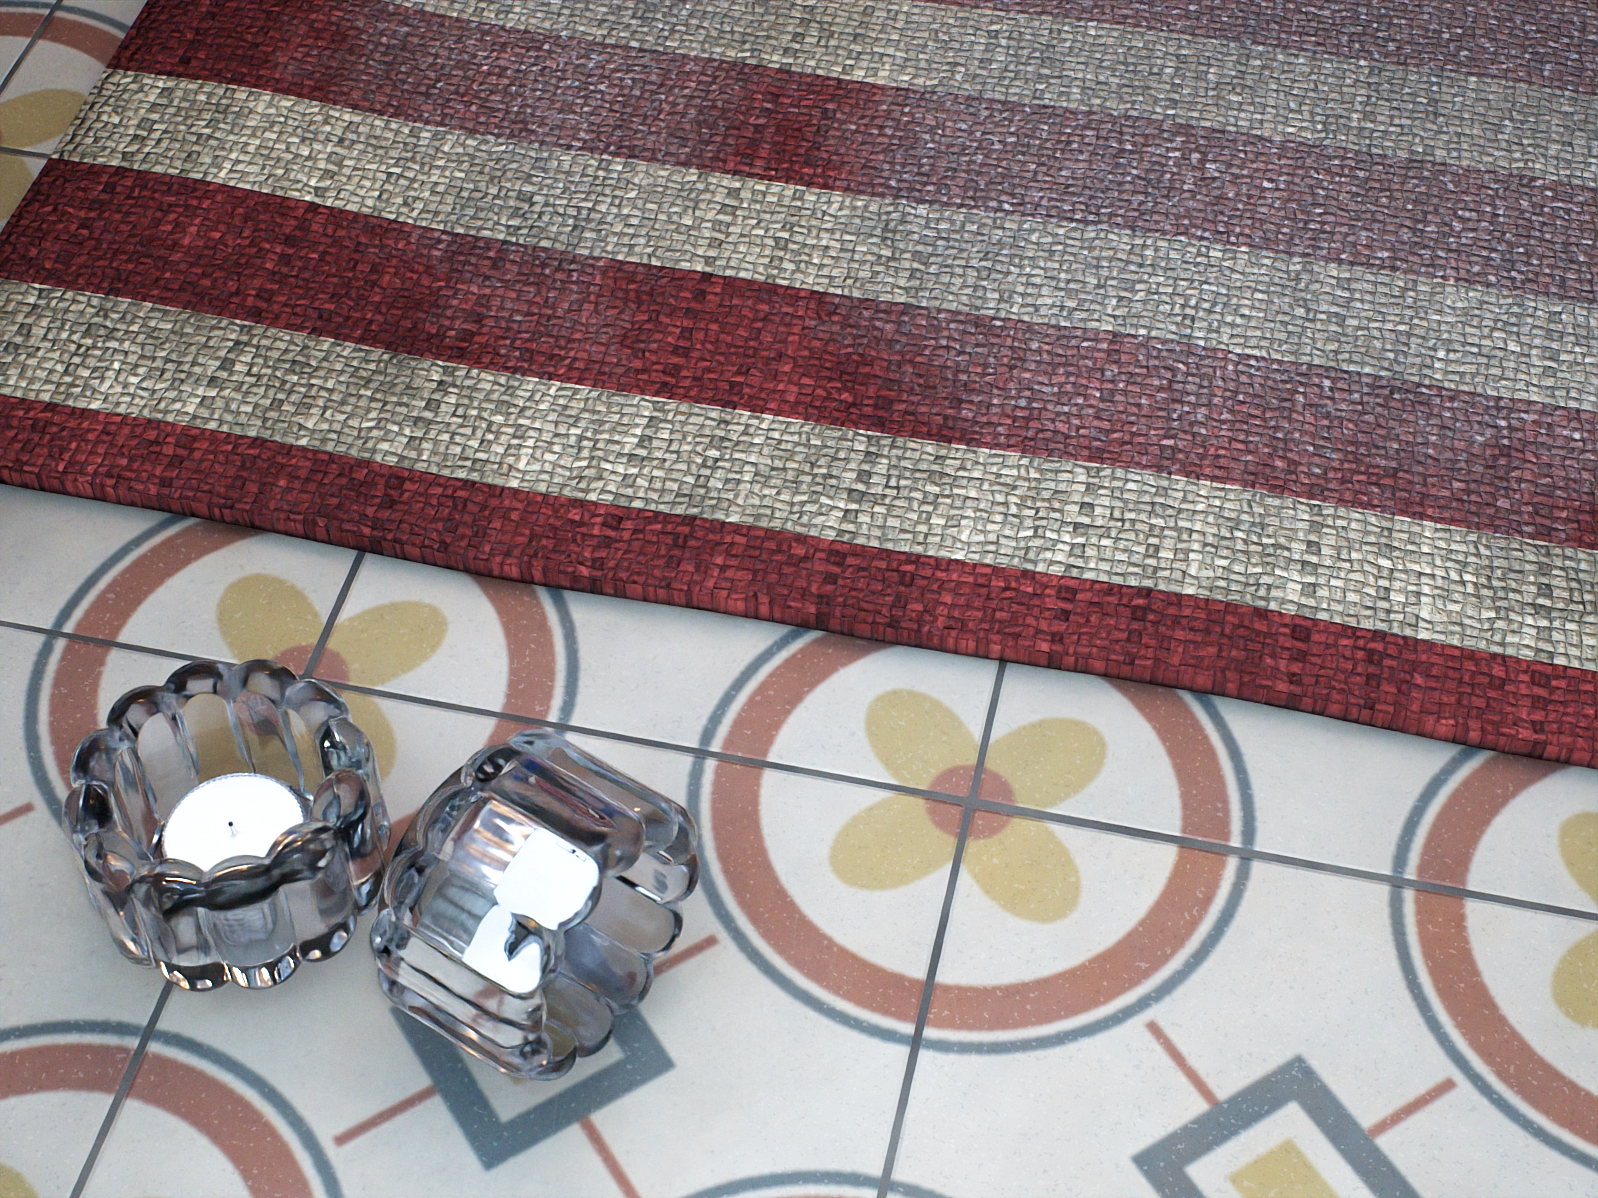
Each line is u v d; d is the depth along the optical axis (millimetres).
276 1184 651
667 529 781
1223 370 832
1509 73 930
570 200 882
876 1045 678
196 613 770
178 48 927
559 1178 652
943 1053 676
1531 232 875
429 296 851
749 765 736
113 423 808
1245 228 875
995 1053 676
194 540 789
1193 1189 652
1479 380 830
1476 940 700
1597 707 740
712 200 883
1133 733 744
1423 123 911
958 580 769
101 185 879
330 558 784
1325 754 740
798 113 912
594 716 746
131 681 753
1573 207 884
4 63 935
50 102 921
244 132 898
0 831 719
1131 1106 667
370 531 780
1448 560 778
